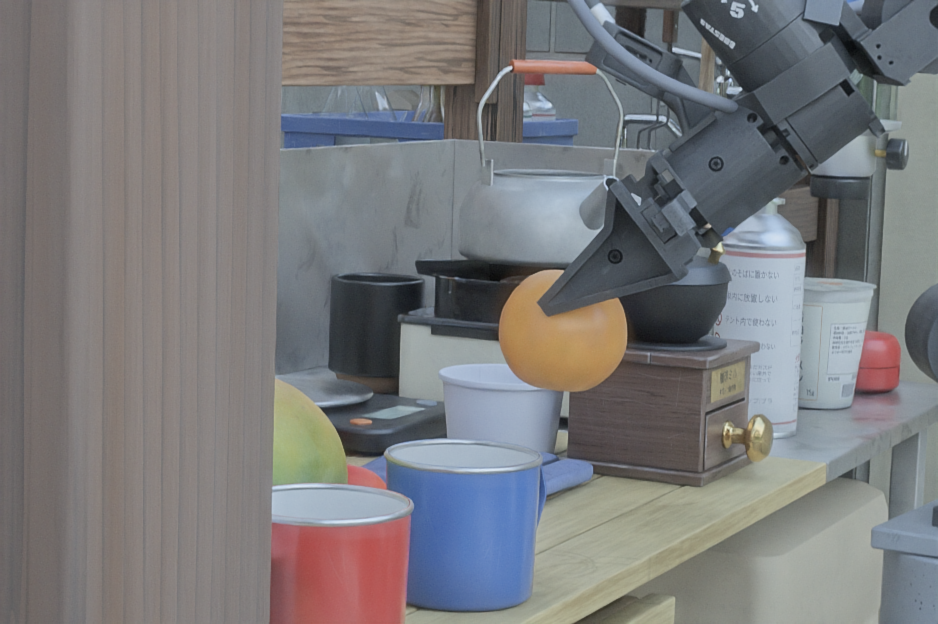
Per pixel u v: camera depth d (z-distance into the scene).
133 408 0.686
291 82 2.108
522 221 1.771
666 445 1.527
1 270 0.666
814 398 1.856
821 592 1.795
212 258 0.719
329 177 1.997
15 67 0.657
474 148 2.209
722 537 1.423
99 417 0.670
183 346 0.708
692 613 1.720
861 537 1.890
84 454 0.666
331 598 1.021
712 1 1.158
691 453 1.519
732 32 1.161
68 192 0.654
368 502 1.092
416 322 1.780
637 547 1.327
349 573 1.022
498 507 1.157
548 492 1.448
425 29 2.347
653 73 1.149
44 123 0.654
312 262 1.982
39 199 0.657
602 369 1.198
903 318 2.222
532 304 1.193
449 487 1.151
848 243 3.723
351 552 1.020
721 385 1.544
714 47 1.179
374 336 1.843
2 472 0.673
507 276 1.937
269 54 0.740
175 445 0.709
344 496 1.096
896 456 1.995
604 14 1.193
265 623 0.769
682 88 1.156
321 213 1.989
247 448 0.749
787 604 1.713
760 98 1.162
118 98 0.665
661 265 1.164
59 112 0.651
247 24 0.726
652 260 1.164
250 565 0.757
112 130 0.663
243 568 0.753
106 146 0.661
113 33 0.659
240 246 0.734
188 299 0.708
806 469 1.593
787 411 1.715
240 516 0.748
